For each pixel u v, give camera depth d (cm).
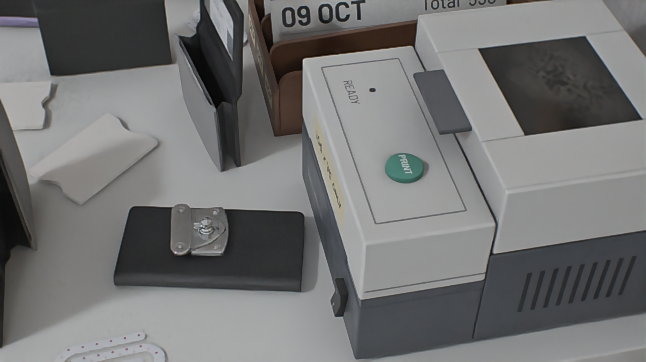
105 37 82.3
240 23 66.6
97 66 84.2
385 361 63.3
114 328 64.9
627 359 65.2
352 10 81.4
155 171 75.9
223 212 70.3
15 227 70.1
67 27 80.8
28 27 89.5
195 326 65.1
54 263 68.9
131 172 75.8
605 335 65.2
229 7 68.0
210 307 66.3
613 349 64.3
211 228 68.7
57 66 83.3
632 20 74.3
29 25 88.8
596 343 64.7
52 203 73.2
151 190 74.4
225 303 66.6
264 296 67.1
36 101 81.0
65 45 82.0
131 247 68.4
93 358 62.9
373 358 63.5
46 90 82.0
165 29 82.9
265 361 63.2
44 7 78.5
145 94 82.8
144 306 66.3
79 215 72.3
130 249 68.3
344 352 63.8
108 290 67.2
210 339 64.3
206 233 68.5
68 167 75.3
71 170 75.0
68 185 73.8
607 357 64.4
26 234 68.4
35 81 83.8
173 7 92.3
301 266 67.5
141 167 76.2
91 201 73.4
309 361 63.2
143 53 84.2
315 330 65.0
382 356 63.6
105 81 83.9
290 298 67.0
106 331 64.7
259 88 83.6
